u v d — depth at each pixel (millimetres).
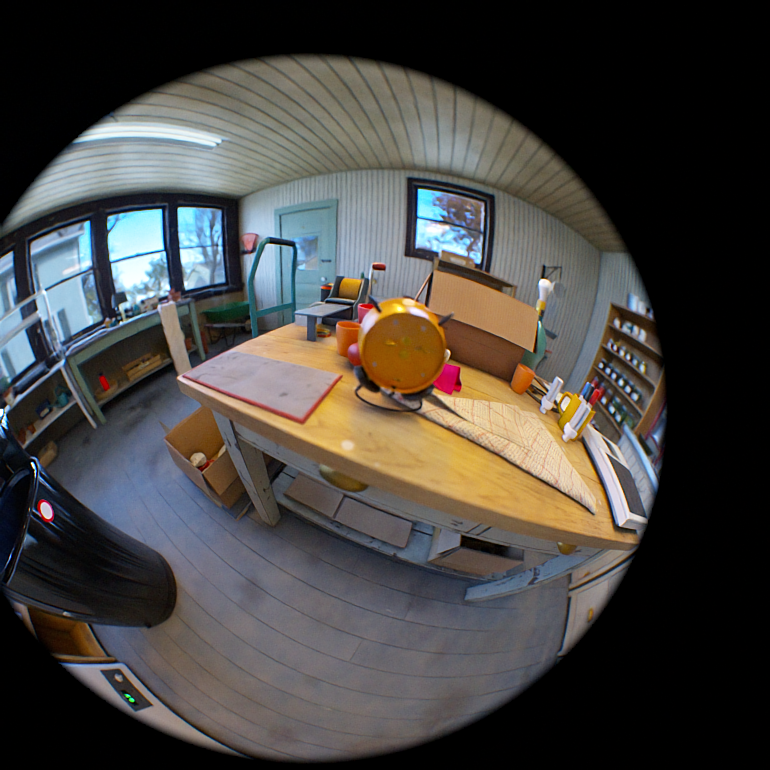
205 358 2446
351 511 722
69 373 1105
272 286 2837
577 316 662
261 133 514
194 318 2061
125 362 1838
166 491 964
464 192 811
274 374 356
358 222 1695
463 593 482
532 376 287
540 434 213
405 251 1667
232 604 541
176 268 1928
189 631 380
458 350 436
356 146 716
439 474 188
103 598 172
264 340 518
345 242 1942
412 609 496
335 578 668
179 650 279
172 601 460
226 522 871
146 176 583
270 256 2518
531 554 467
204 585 589
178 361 1704
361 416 269
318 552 773
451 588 526
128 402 1696
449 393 316
